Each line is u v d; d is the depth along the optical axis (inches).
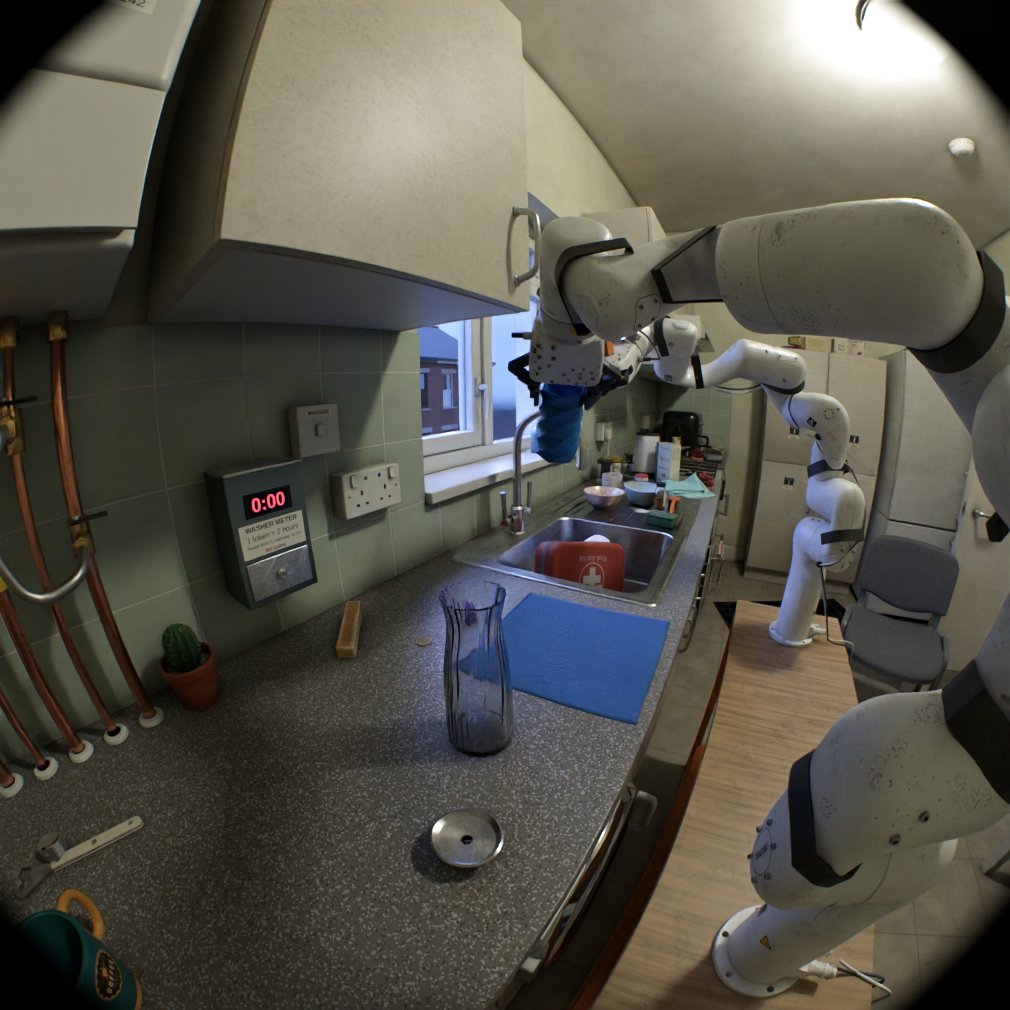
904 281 4.31
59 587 9.17
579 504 58.97
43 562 10.76
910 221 3.70
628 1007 7.73
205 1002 3.96
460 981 6.74
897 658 40.16
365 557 32.46
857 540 25.50
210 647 18.66
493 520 48.72
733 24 22.47
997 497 3.47
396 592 32.77
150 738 14.28
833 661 28.45
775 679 27.94
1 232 3.60
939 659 35.16
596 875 17.83
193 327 17.72
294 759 15.44
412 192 15.00
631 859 36.38
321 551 28.58
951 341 4.46
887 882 4.36
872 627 47.58
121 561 16.05
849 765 5.29
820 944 5.49
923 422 62.98
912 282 4.17
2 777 6.88
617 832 20.33
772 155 51.88
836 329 6.68
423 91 13.42
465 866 10.40
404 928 8.49
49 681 11.72
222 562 21.52
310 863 10.42
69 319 11.01
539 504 58.67
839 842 4.59
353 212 12.84
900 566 49.95
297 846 11.03
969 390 5.57
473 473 46.07
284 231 10.75
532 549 46.05
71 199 4.93
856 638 46.36
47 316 9.48
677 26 25.95
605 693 20.66
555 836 12.40
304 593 27.57
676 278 12.56
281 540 21.95
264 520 20.84
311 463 26.85
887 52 12.93
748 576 109.81
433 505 39.04
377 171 13.10
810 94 30.38
